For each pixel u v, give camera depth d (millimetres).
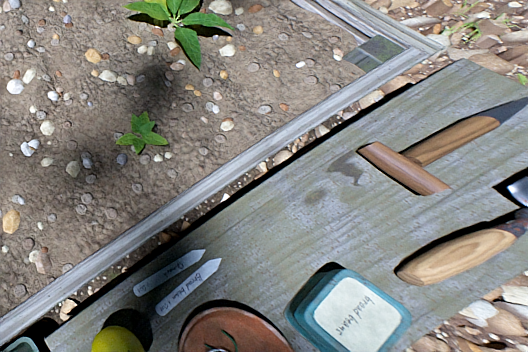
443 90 526
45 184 485
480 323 511
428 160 458
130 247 424
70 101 545
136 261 534
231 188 579
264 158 472
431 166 482
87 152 509
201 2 640
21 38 585
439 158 466
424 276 407
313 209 458
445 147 463
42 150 511
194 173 491
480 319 510
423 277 407
